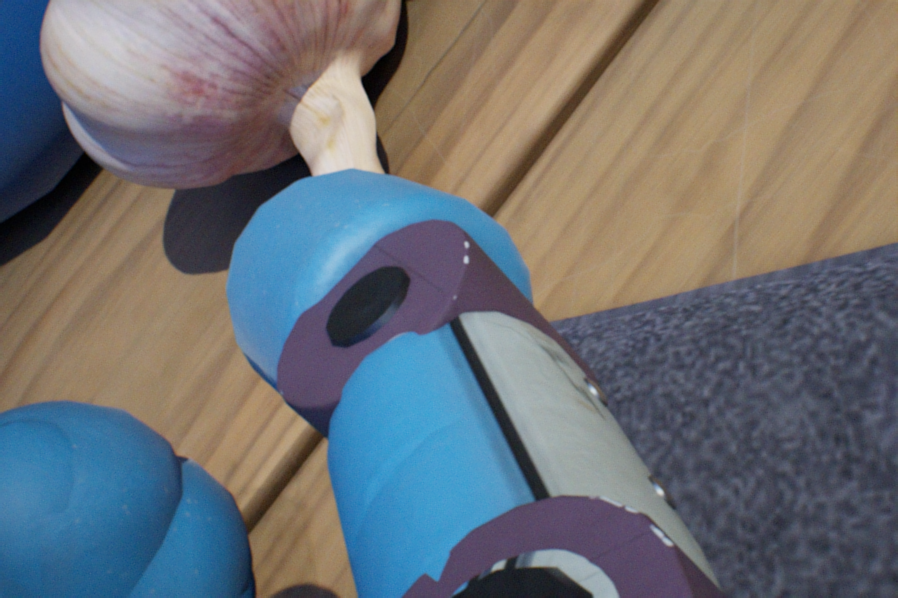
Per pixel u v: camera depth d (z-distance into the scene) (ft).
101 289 0.722
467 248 0.238
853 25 0.449
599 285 0.479
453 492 0.180
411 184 0.296
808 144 0.442
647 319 0.443
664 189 0.477
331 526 0.523
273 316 0.271
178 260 0.681
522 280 0.289
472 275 0.234
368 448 0.204
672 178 0.476
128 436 0.284
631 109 0.504
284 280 0.269
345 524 0.206
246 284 0.290
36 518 0.259
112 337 0.694
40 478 0.263
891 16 0.440
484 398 0.200
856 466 0.369
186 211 0.695
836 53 0.449
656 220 0.473
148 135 0.524
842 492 0.368
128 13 0.491
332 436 0.222
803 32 0.462
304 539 0.531
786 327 0.400
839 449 0.374
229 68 0.515
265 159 0.595
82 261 0.750
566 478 0.178
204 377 0.623
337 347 0.240
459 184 0.554
